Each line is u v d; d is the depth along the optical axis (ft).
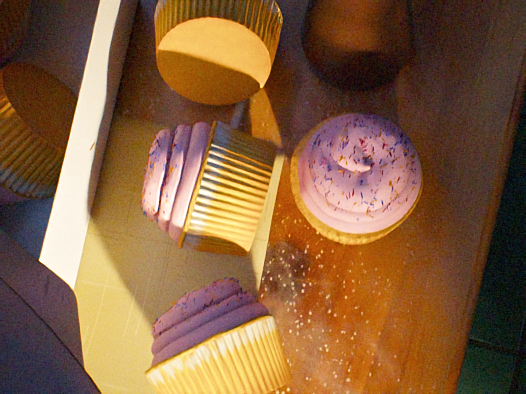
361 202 1.647
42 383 0.475
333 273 1.790
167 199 1.632
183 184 1.621
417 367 1.752
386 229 1.700
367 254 1.799
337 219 1.688
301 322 1.770
